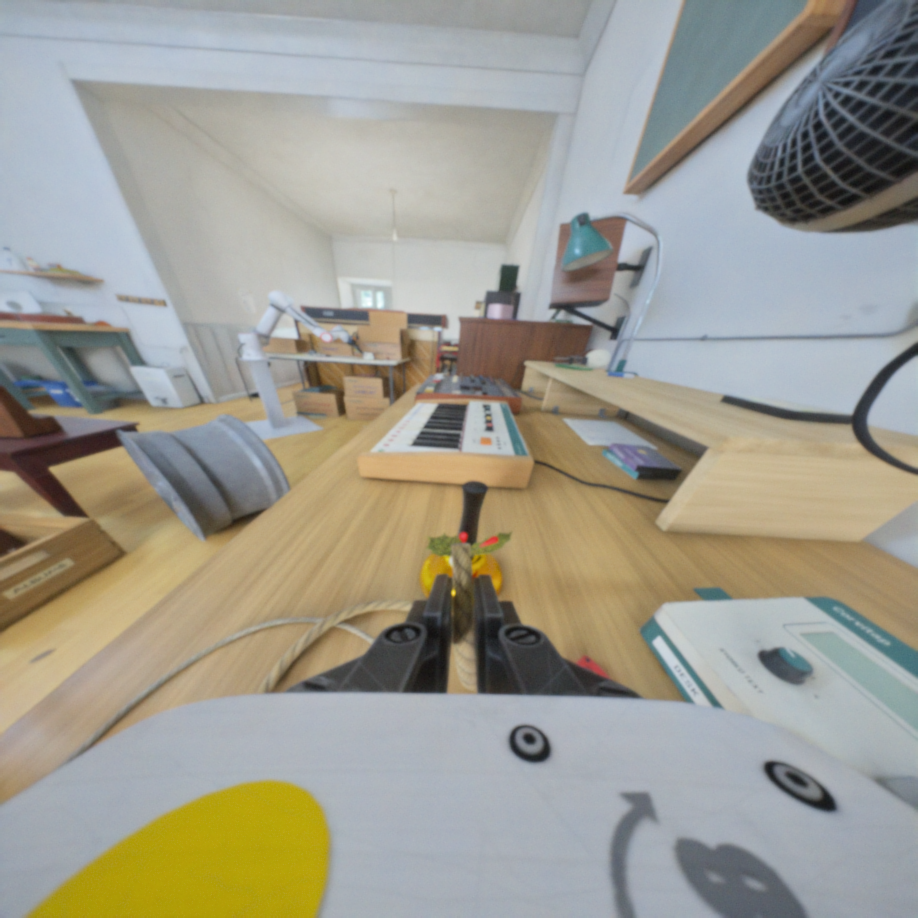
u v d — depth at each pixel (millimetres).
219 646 178
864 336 358
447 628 76
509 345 1149
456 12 1420
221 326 2858
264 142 2507
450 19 1452
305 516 310
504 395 788
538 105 1686
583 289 859
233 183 2848
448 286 5164
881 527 332
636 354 849
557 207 1917
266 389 2074
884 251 352
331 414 2663
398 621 202
